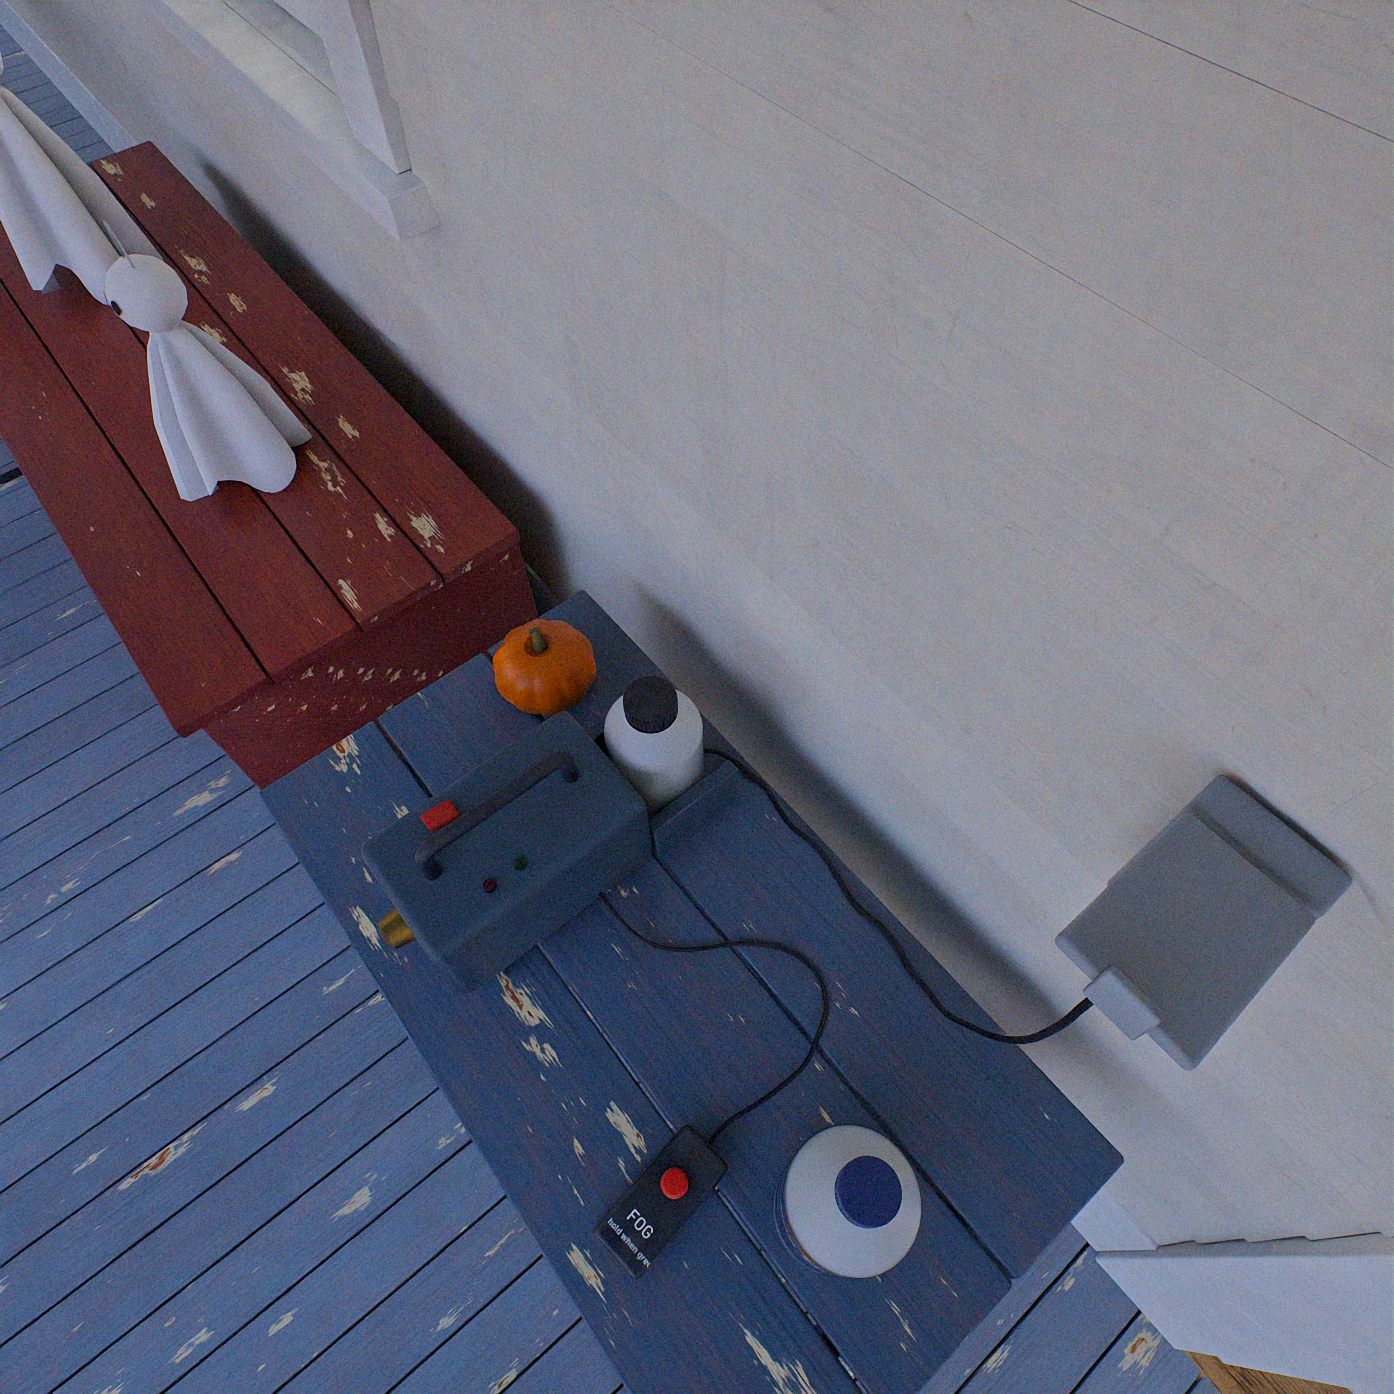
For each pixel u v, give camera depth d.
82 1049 1.290
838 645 0.829
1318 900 0.491
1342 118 0.318
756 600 0.905
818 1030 0.827
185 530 1.187
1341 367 0.364
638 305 0.775
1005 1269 0.738
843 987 0.849
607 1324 0.719
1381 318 0.345
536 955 0.870
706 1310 0.723
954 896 0.927
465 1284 1.138
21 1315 1.129
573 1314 1.120
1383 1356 0.724
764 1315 0.720
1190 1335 1.027
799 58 0.492
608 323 0.829
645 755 0.830
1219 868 0.489
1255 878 0.487
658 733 0.826
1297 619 0.440
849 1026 0.831
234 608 1.120
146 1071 1.273
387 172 0.988
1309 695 0.464
